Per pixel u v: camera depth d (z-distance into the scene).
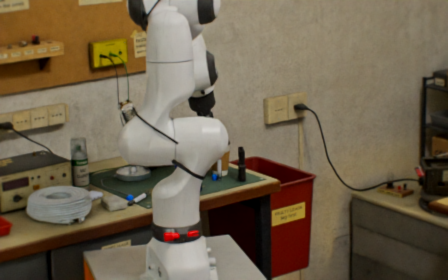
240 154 3.434
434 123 4.462
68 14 3.541
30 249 3.009
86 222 3.150
